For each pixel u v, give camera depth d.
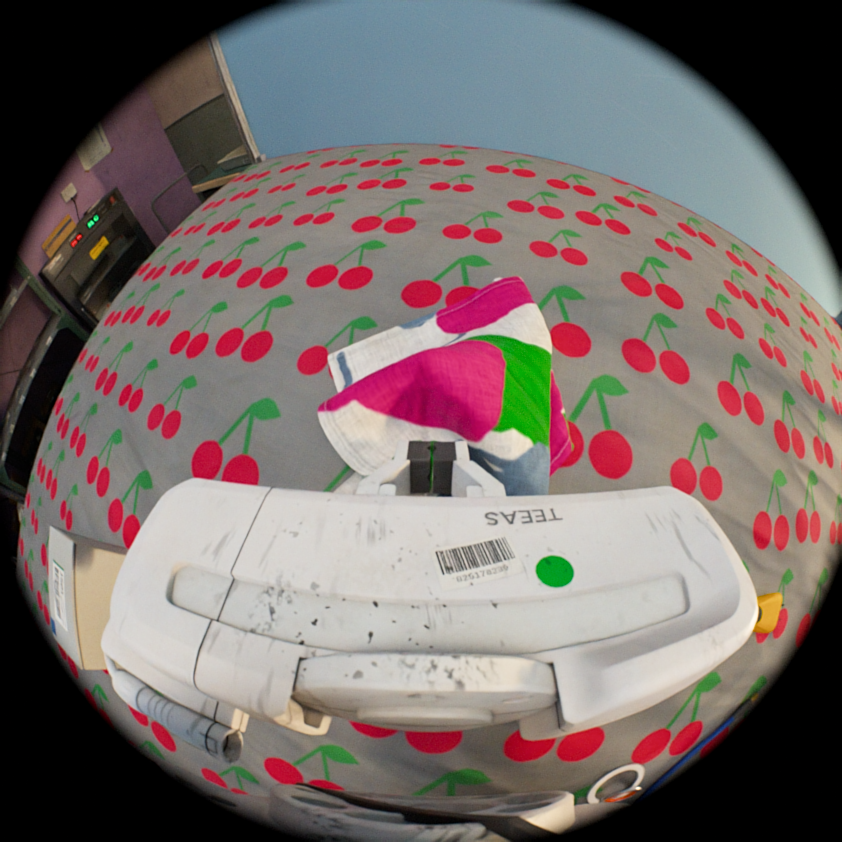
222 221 0.419
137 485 0.227
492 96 0.334
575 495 0.100
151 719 0.121
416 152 0.441
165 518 0.083
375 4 0.182
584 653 0.051
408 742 0.134
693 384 0.218
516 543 0.083
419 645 0.060
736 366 0.220
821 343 0.217
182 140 1.065
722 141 0.194
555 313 0.258
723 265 0.284
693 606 0.055
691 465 0.191
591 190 0.356
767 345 0.226
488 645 0.060
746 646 0.114
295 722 0.051
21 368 0.700
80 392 0.302
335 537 0.085
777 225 0.232
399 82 0.345
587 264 0.283
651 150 0.297
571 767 0.108
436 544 0.084
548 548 0.081
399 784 0.115
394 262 0.302
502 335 0.215
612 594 0.067
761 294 0.261
